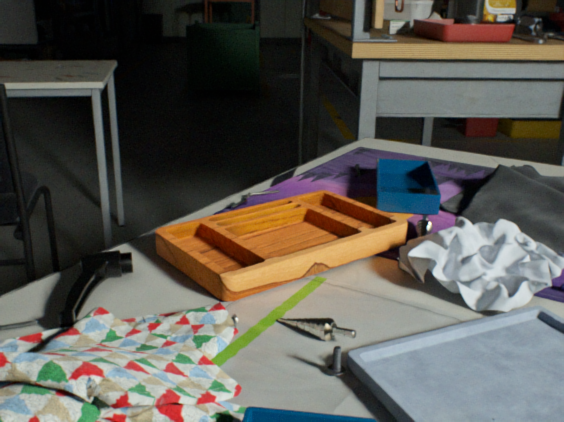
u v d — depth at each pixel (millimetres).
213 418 391
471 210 786
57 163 3681
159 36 11137
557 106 1474
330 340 511
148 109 5322
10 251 2464
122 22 8585
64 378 356
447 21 1606
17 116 4965
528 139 4450
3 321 534
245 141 4271
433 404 423
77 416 355
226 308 559
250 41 5736
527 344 498
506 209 788
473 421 407
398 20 1619
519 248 631
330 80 7148
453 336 503
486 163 1043
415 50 1347
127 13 8919
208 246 667
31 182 1783
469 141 4361
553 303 578
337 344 505
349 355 466
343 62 2113
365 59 1379
